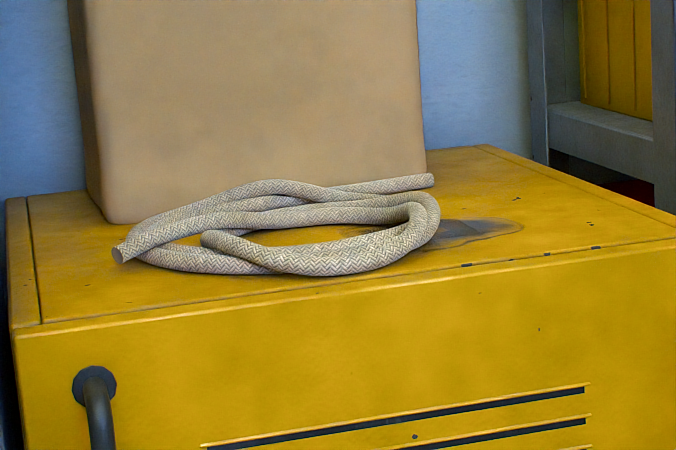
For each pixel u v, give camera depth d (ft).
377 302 2.497
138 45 3.114
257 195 3.203
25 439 2.388
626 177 4.142
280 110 3.245
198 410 2.450
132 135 3.144
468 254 2.657
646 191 3.983
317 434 2.517
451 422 2.582
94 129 3.262
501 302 2.560
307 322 2.470
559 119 3.742
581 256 2.596
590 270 2.593
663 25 3.064
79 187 3.731
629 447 2.691
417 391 2.552
